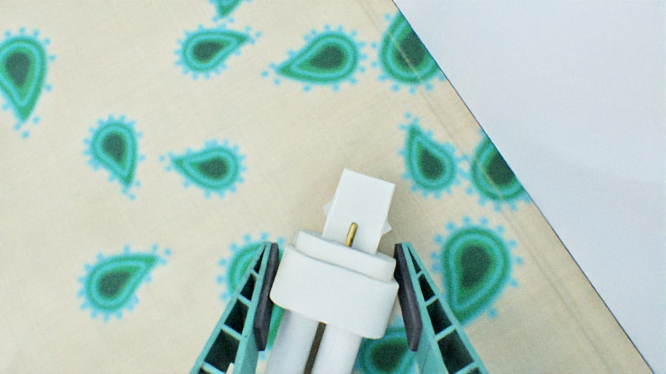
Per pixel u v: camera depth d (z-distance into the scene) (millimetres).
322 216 126
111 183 131
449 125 129
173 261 125
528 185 120
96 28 142
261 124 132
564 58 79
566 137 92
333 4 139
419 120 130
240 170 130
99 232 128
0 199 132
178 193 129
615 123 76
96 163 133
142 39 140
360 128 130
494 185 125
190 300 123
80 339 123
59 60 140
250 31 139
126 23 142
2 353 123
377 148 129
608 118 77
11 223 130
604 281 110
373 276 90
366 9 138
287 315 94
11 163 134
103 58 139
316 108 132
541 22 80
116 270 126
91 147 134
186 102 135
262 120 132
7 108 138
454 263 121
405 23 136
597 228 100
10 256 128
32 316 125
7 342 123
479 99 119
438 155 127
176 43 139
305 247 92
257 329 84
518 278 119
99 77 138
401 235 123
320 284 88
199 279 124
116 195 130
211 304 122
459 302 119
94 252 127
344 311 87
